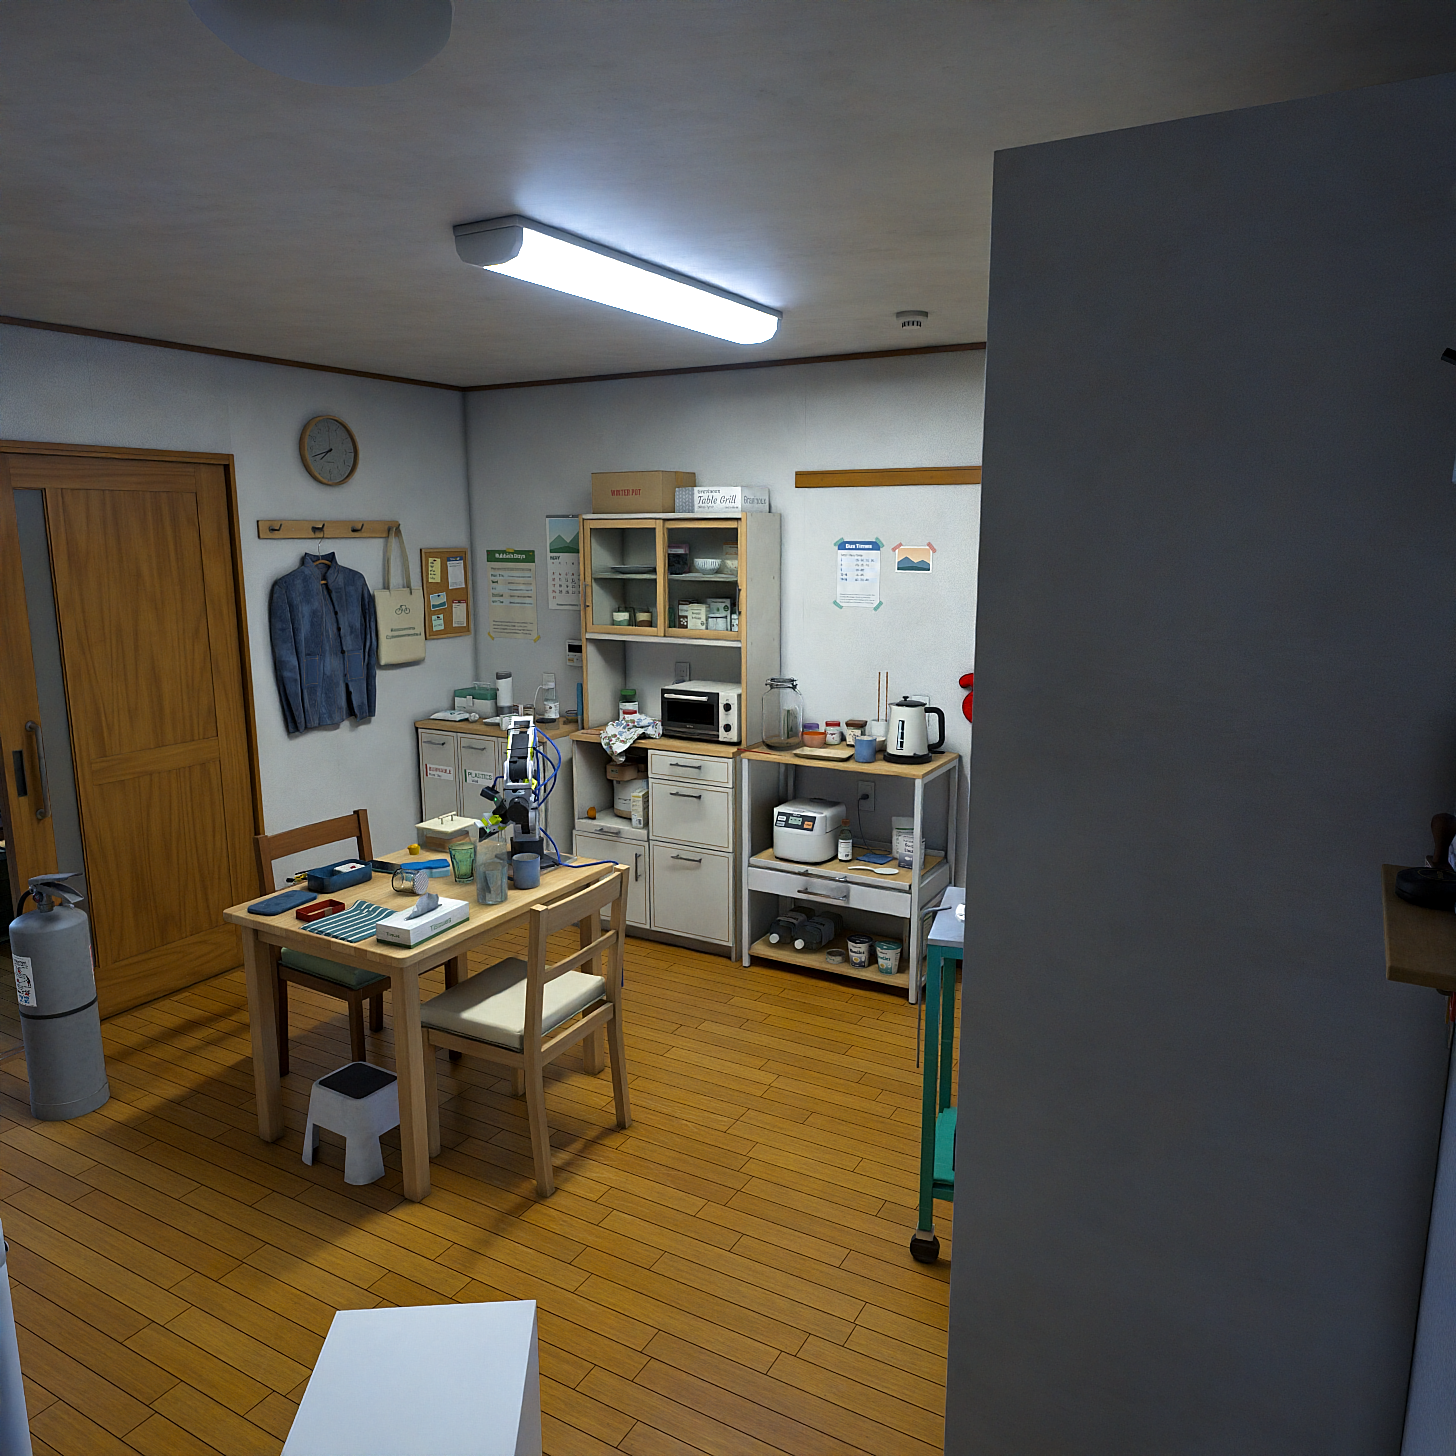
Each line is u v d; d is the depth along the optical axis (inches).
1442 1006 45.65
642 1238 107.23
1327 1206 49.16
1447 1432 36.87
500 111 68.98
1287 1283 50.56
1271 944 48.57
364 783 191.65
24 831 143.10
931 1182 101.70
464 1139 124.68
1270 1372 51.60
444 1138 124.89
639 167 79.76
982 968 55.56
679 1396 87.72
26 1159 120.93
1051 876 53.02
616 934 122.60
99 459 147.33
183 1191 115.02
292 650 172.60
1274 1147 49.89
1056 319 48.85
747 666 170.04
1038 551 50.86
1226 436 46.25
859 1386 88.70
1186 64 62.21
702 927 176.27
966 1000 56.27
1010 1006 55.13
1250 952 49.06
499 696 200.39
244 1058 143.86
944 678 166.70
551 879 129.73
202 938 167.29
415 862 131.73
